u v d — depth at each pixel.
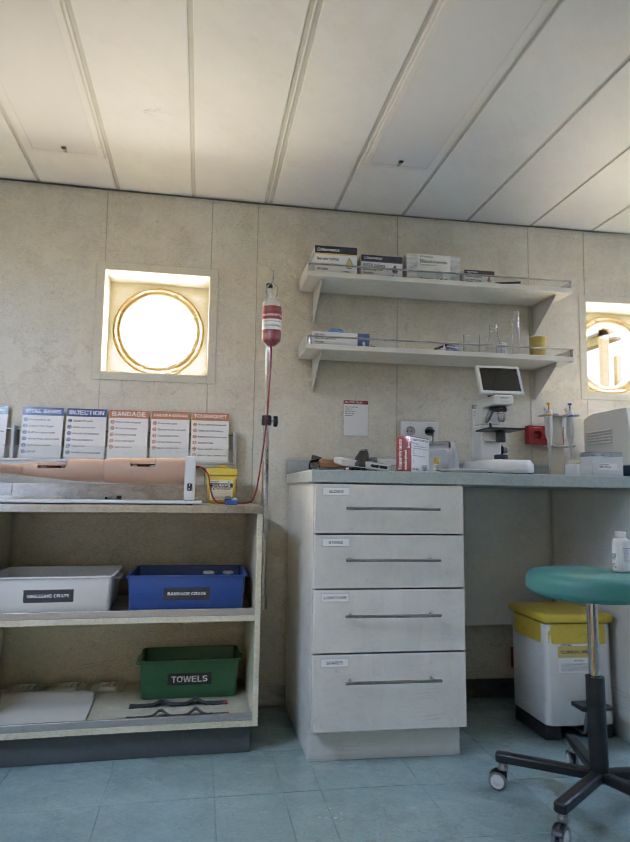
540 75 1.946
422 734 2.139
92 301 2.652
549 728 2.299
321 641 2.053
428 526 2.151
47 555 2.504
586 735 2.355
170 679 2.325
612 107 2.103
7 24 1.771
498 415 2.489
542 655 2.326
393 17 1.718
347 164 2.471
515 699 2.509
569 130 2.232
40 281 2.626
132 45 1.842
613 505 2.411
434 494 2.166
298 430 2.738
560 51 1.844
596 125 2.203
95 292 2.658
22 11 1.723
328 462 2.362
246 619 2.147
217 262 2.756
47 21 1.755
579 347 2.997
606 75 1.947
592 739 1.809
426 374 2.860
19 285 2.611
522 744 2.254
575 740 2.023
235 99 2.078
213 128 2.243
